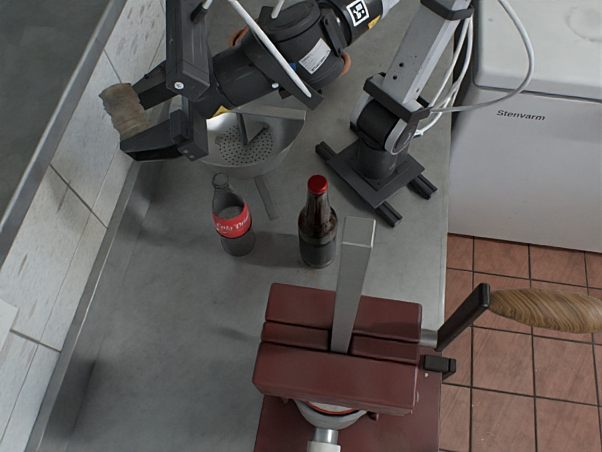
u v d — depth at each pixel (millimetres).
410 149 930
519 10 1139
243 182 903
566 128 1185
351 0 467
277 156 737
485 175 1417
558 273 1743
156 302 802
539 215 1568
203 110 502
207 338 775
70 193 665
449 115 965
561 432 1508
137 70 808
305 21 444
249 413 723
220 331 779
